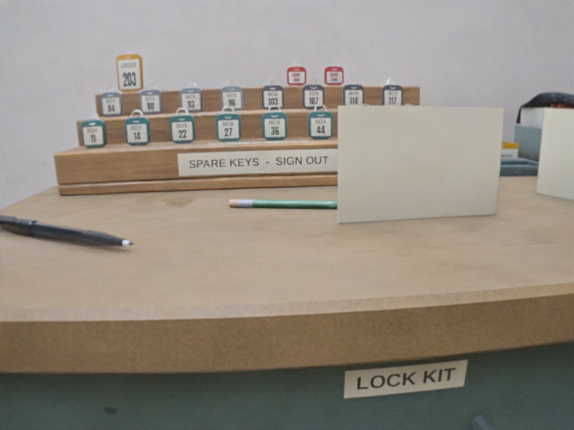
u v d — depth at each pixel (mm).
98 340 184
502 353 232
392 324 192
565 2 689
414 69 704
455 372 232
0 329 179
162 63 671
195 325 185
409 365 229
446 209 318
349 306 190
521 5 686
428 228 294
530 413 247
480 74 714
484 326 197
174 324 184
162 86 681
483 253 243
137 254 252
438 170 309
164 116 471
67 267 231
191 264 235
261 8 661
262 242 271
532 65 716
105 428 226
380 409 235
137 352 186
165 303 189
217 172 427
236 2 655
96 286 206
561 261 227
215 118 476
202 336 187
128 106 525
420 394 235
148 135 438
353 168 300
